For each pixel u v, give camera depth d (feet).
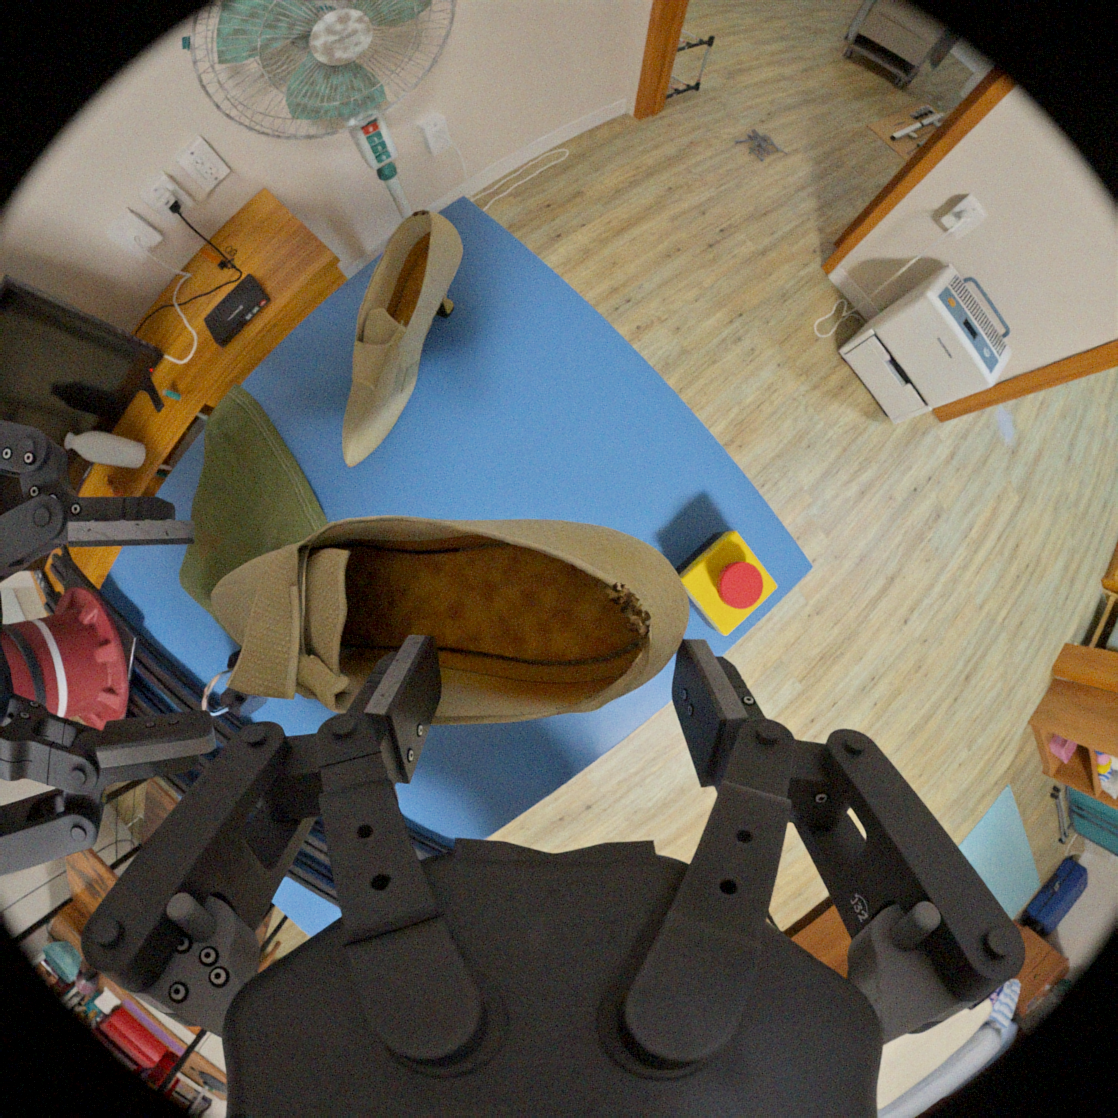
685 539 1.397
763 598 1.226
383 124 1.984
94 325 1.544
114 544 0.262
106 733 0.265
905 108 3.975
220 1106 1.927
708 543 1.336
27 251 1.070
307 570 0.501
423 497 1.392
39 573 2.349
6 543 0.182
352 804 0.184
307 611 0.486
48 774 0.196
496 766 1.422
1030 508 4.235
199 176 1.730
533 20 2.151
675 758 4.320
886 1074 2.646
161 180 1.519
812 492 4.231
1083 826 4.094
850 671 4.296
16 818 0.172
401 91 2.298
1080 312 1.731
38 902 2.182
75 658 1.093
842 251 3.678
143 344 2.000
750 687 4.296
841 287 4.090
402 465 1.388
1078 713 3.536
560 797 4.332
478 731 1.417
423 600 0.575
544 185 4.103
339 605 0.425
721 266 4.144
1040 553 4.258
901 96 3.959
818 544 4.249
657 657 0.316
